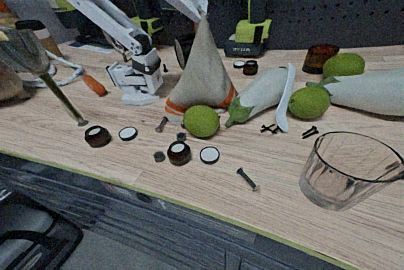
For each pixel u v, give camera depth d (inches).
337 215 9.57
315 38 22.56
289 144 12.99
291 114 15.25
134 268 39.37
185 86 14.15
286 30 22.87
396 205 9.84
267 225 9.38
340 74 16.48
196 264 25.23
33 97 20.19
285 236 9.03
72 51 29.33
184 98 14.69
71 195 21.54
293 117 14.97
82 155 13.86
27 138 15.65
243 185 11.00
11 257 33.08
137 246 34.22
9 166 19.93
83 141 14.94
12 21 24.12
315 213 9.67
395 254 8.52
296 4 21.18
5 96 18.29
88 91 20.62
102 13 13.84
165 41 29.06
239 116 13.89
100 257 41.46
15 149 14.84
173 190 11.13
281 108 14.10
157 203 13.29
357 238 8.90
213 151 12.57
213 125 12.98
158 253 31.14
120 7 28.25
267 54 23.82
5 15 25.21
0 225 36.05
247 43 22.35
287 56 22.80
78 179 15.72
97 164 13.12
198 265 25.17
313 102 13.11
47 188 22.66
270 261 13.20
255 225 9.43
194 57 13.21
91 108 18.23
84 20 29.74
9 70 18.29
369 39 21.43
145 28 25.05
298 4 21.14
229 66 22.55
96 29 32.32
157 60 16.24
